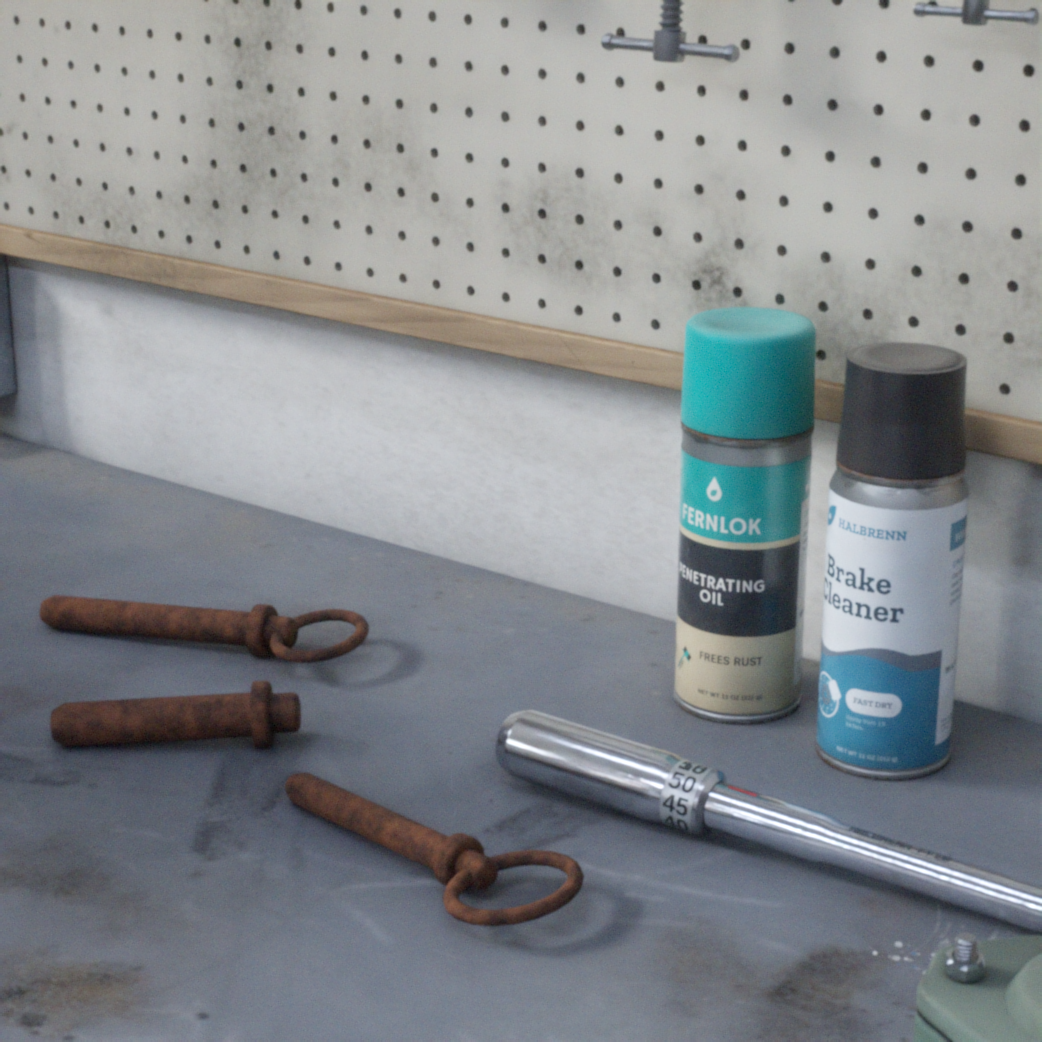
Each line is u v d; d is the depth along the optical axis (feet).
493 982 2.768
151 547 4.295
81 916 2.926
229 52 4.183
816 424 3.678
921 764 3.312
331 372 4.364
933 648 3.249
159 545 4.306
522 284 3.888
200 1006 2.714
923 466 3.147
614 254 3.742
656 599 4.001
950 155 3.295
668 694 3.618
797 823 3.020
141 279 4.492
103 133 4.471
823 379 3.548
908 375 3.107
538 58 3.728
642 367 3.747
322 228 4.157
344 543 4.315
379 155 4.015
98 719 3.394
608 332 3.797
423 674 3.699
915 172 3.340
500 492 4.169
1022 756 3.389
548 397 4.029
